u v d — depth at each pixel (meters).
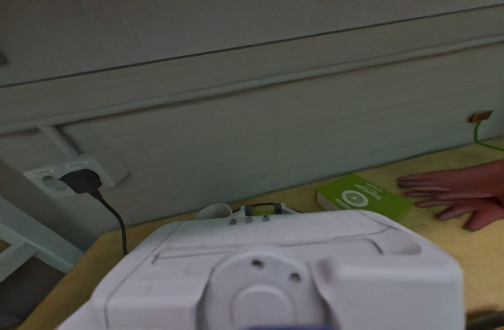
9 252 0.271
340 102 0.351
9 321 0.528
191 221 0.129
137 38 0.236
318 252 0.081
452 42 0.328
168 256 0.090
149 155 0.333
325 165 0.442
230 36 0.255
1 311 0.512
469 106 0.427
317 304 0.064
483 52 0.352
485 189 0.308
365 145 0.431
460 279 0.053
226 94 0.299
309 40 0.279
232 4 0.236
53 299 0.268
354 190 0.334
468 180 0.339
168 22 0.234
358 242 0.085
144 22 0.229
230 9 0.239
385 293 0.053
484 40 0.313
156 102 0.264
